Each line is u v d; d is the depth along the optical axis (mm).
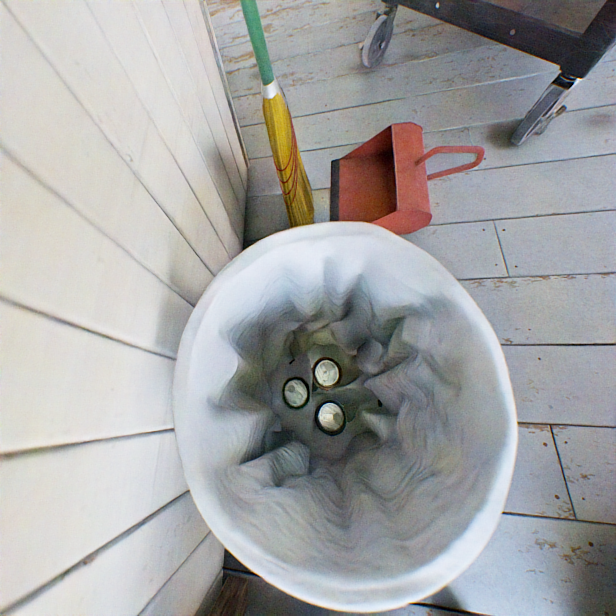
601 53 539
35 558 190
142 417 312
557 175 672
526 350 571
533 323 584
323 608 510
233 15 1189
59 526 209
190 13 475
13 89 185
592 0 579
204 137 525
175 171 405
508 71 798
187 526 412
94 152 253
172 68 406
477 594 474
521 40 618
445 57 864
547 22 576
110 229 271
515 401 548
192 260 456
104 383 257
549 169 681
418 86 851
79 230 234
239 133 797
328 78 946
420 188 635
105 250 263
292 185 561
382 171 775
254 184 866
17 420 181
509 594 465
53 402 206
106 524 255
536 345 574
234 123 769
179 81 427
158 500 339
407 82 866
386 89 875
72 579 218
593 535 466
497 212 674
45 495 199
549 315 582
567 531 474
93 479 242
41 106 204
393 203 734
